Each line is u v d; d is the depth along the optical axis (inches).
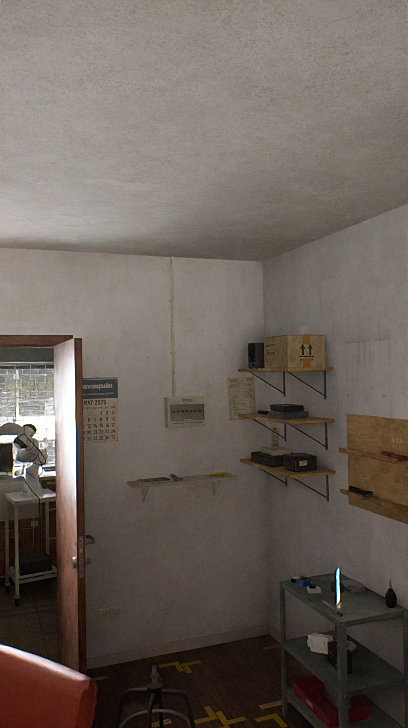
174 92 65.46
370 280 122.38
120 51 56.91
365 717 115.17
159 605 155.27
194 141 79.51
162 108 69.38
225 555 162.18
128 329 154.31
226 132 76.70
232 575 162.75
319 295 140.62
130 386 154.10
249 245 146.28
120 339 153.50
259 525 166.02
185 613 157.72
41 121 72.33
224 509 162.44
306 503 147.12
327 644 118.01
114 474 152.01
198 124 74.06
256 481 166.05
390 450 116.12
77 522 115.57
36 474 198.05
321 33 54.48
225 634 161.06
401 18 52.37
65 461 129.29
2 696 79.58
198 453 160.21
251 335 166.71
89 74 61.18
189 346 160.11
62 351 132.11
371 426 121.65
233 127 75.17
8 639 165.54
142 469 154.63
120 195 103.09
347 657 112.57
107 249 147.91
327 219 122.26
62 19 51.60
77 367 116.37
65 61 58.54
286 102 68.41
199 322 161.31
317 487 142.27
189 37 54.74
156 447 156.12
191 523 158.98
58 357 138.70
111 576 151.04
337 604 114.24
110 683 141.04
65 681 75.13
